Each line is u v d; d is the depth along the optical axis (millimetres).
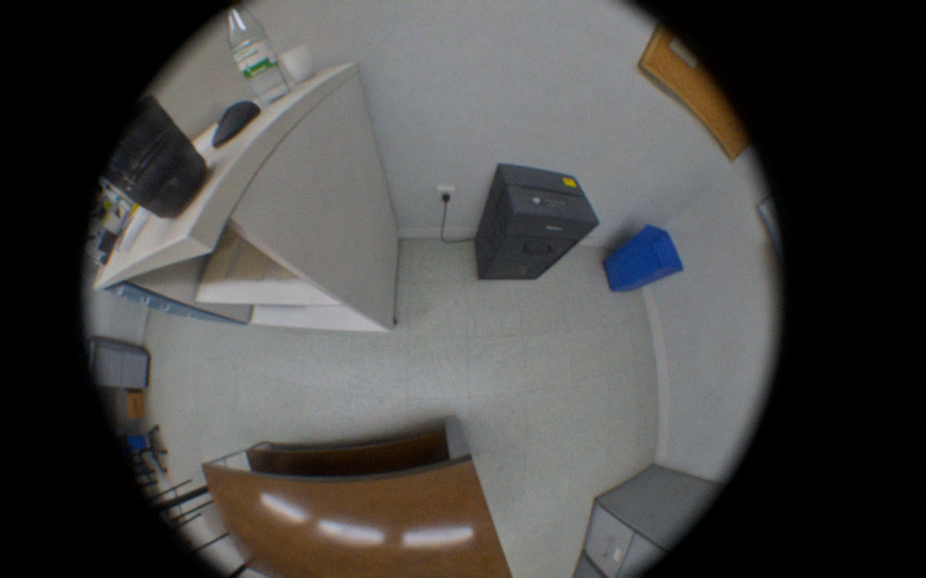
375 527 300
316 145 232
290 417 772
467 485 357
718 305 385
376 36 222
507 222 554
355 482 356
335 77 216
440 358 895
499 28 198
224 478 289
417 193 796
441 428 779
